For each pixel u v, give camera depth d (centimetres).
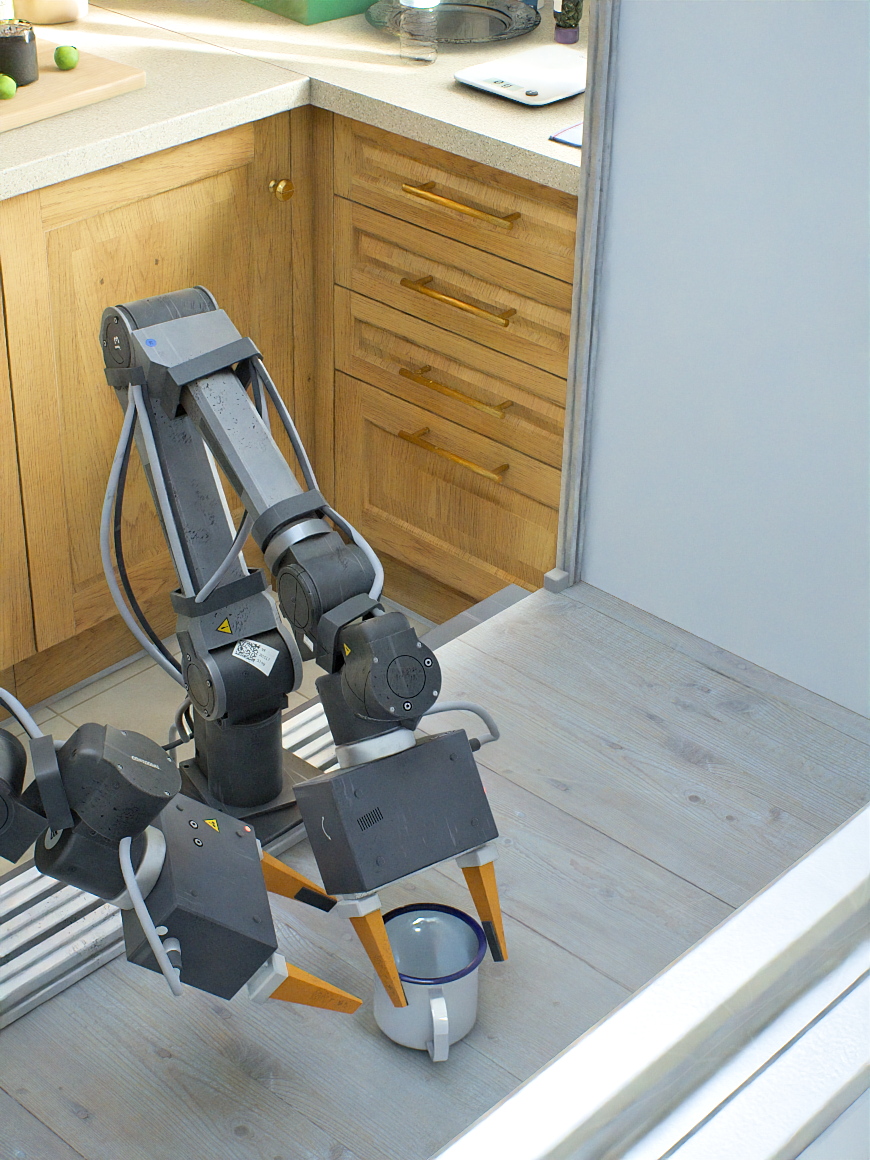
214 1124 147.9
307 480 154.5
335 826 147.5
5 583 290.5
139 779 132.5
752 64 173.8
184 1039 155.1
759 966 16.9
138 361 159.2
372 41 306.5
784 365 183.6
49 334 279.1
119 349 161.4
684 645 202.6
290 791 174.8
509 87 283.8
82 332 283.5
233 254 299.5
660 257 188.8
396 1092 150.9
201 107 279.7
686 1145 15.2
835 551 187.7
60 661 314.2
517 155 269.8
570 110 281.7
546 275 279.9
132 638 324.2
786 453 187.3
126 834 134.1
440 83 290.4
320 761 180.2
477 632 203.8
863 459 181.5
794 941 17.2
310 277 313.2
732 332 186.3
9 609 293.0
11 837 133.7
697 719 192.0
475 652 200.8
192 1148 145.9
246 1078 151.8
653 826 178.2
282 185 297.1
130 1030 155.8
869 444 180.4
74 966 159.9
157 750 136.3
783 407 185.5
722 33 174.7
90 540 300.2
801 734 190.2
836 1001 16.7
